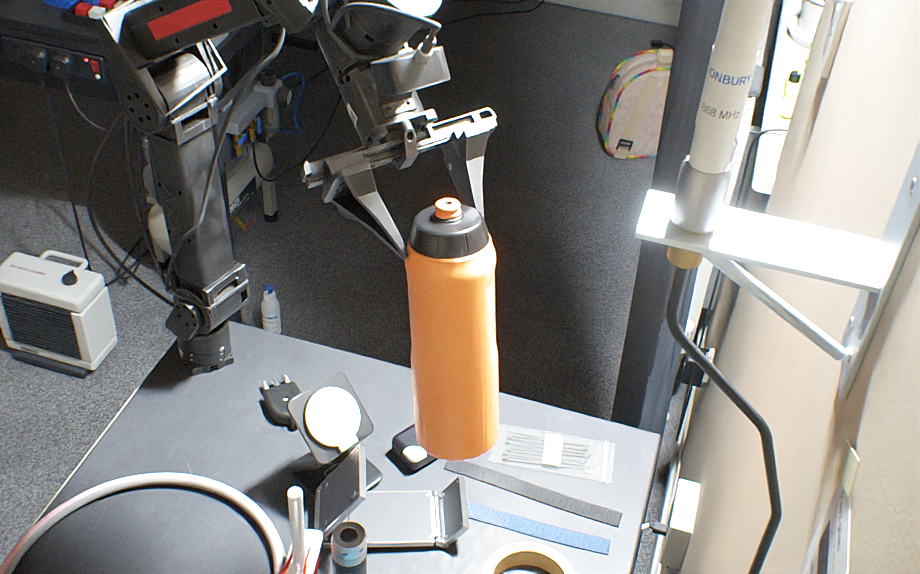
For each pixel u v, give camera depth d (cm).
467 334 84.3
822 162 92.8
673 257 55.3
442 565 108.0
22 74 249.0
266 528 108.7
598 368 253.8
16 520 211.2
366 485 114.0
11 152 307.5
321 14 87.9
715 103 49.0
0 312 236.9
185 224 111.7
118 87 102.8
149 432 119.1
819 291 75.2
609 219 299.8
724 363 157.3
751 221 54.8
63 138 314.6
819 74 116.3
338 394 110.5
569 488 116.5
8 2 219.0
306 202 297.5
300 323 259.6
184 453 117.1
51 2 218.8
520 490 115.7
